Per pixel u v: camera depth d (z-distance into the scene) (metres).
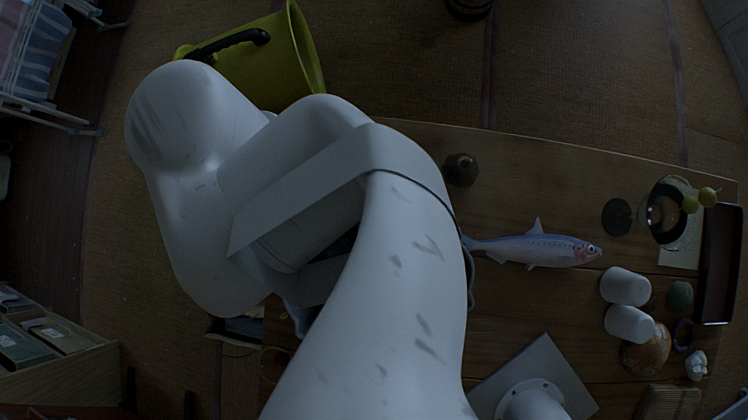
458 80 1.302
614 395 0.525
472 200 0.583
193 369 1.349
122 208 1.440
